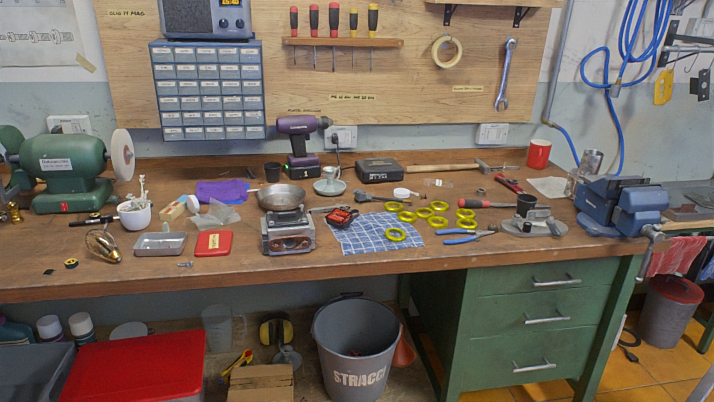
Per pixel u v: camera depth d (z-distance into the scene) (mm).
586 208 1326
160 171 1565
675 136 1963
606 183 1217
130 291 1013
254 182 1508
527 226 1202
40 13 1337
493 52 1620
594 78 1770
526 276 1318
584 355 1522
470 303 1282
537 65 1672
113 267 1037
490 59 1629
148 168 1579
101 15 1347
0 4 1309
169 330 1780
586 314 1436
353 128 1639
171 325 1806
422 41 1557
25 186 1258
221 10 1303
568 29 1665
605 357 1500
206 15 1299
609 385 1927
